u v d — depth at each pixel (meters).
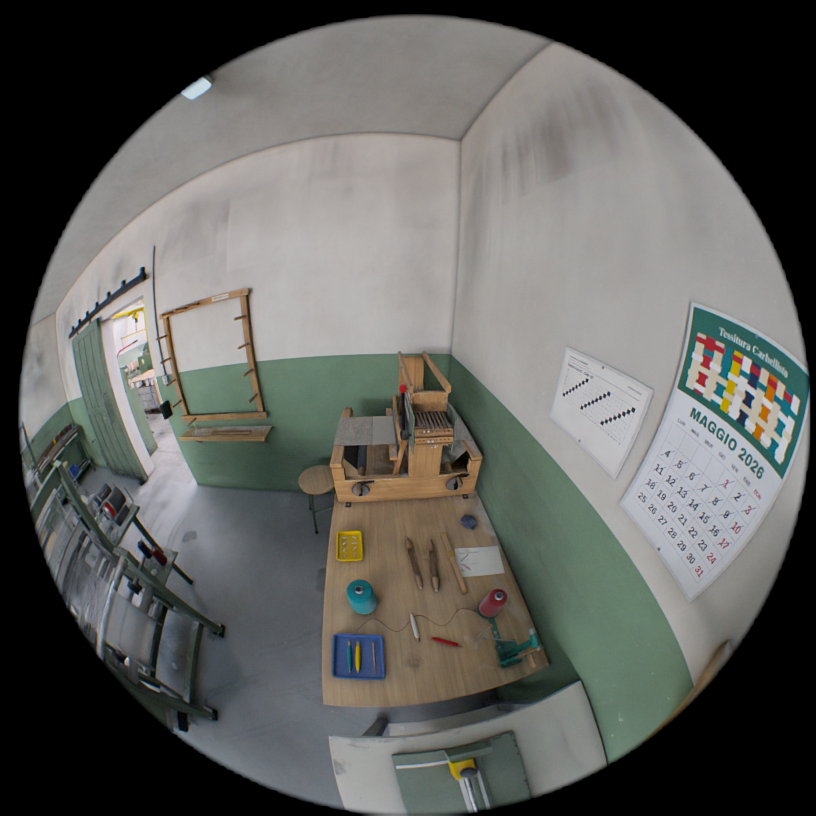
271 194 1.015
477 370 1.299
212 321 1.352
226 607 1.022
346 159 0.989
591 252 0.428
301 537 1.735
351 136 0.884
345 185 1.099
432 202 1.237
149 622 0.322
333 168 1.012
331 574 0.848
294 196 1.068
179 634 0.629
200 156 0.475
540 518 0.737
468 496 1.297
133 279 0.845
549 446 0.712
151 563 0.754
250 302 1.366
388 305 1.553
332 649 0.550
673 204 0.137
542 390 0.744
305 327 1.532
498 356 1.046
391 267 1.433
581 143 0.258
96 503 0.422
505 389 1.002
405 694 0.434
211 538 1.496
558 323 0.626
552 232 0.550
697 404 0.223
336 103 0.503
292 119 0.549
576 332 0.556
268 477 2.071
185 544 1.337
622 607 0.313
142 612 0.313
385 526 1.104
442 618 0.709
